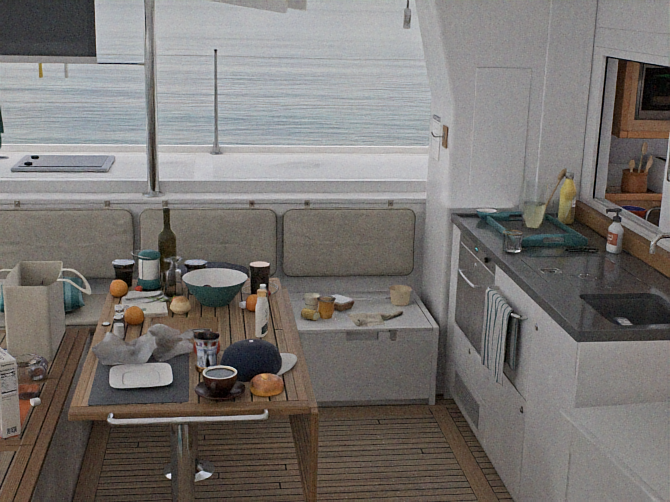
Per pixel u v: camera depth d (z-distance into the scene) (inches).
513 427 141.83
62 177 191.95
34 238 183.31
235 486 149.72
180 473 120.11
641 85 174.73
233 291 142.12
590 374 117.01
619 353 116.76
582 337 115.54
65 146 221.23
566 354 120.36
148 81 182.47
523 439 137.51
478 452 162.99
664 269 140.46
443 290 180.37
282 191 195.55
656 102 176.27
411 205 193.54
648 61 149.83
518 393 139.39
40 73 180.18
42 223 182.72
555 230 164.62
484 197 176.43
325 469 155.80
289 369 119.83
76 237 184.29
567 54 170.77
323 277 195.15
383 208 191.66
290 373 119.26
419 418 175.45
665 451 99.26
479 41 168.81
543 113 173.05
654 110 176.12
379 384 178.80
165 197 187.58
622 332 116.05
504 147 174.14
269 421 172.60
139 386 112.96
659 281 137.49
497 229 164.67
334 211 189.99
